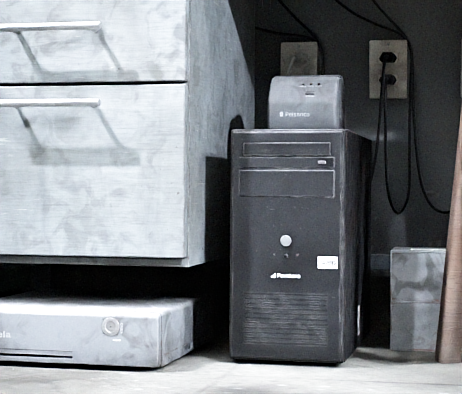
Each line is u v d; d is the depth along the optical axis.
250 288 1.761
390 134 2.302
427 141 2.285
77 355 1.702
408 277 1.934
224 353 1.886
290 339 1.747
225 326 2.261
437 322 1.924
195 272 2.392
